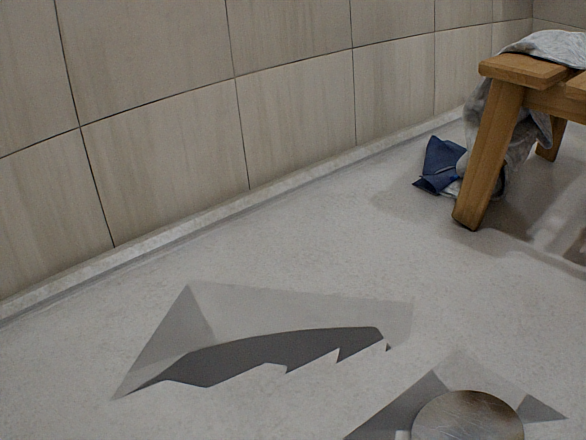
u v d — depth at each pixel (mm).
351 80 883
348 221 758
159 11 613
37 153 583
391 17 884
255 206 802
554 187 798
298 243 717
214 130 746
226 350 543
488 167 645
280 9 731
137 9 592
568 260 620
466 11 1019
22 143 564
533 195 780
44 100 562
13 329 587
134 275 680
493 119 613
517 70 528
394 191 828
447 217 744
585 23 1093
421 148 973
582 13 1087
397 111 996
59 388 497
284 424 450
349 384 488
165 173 721
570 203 748
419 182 835
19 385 499
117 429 450
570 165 868
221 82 721
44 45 532
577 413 408
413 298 593
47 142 587
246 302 613
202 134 736
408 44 941
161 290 646
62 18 533
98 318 603
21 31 504
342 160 899
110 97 621
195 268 684
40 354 545
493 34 1120
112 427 452
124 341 564
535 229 694
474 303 572
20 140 560
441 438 409
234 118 761
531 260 631
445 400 448
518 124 723
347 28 829
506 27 1148
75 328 587
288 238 731
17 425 446
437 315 562
